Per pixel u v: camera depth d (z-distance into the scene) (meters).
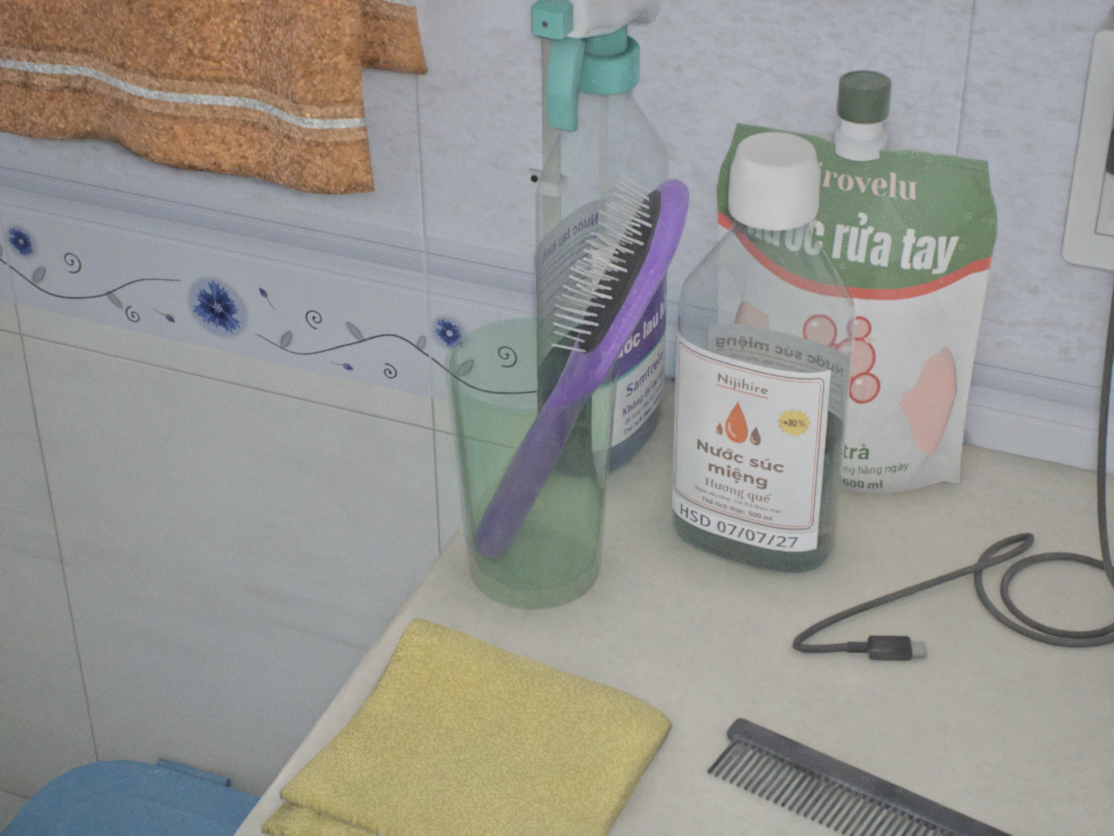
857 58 1.036
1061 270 1.055
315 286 1.252
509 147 1.144
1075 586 1.023
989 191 0.998
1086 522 1.066
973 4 0.998
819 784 0.906
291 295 1.263
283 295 1.265
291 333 1.279
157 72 1.087
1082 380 1.085
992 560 1.030
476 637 0.994
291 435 1.326
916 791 0.907
